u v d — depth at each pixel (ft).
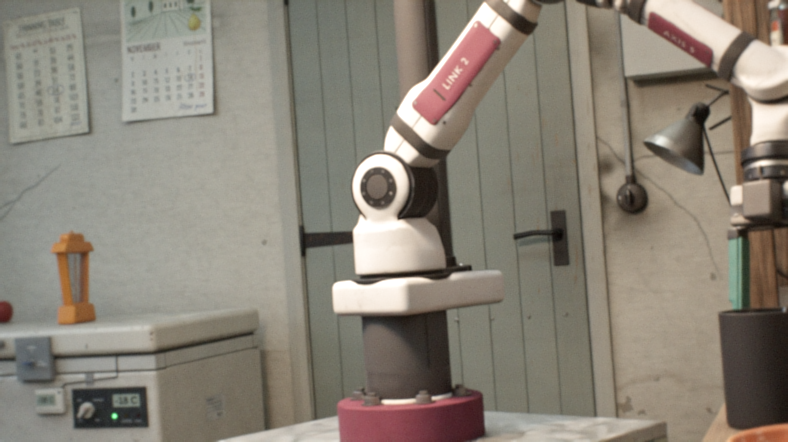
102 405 9.754
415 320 4.394
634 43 10.128
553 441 4.212
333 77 11.482
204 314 10.681
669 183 10.397
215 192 11.918
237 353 10.927
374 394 4.394
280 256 11.669
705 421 10.287
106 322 10.481
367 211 4.477
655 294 10.438
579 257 10.663
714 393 10.264
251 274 11.783
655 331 10.436
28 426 10.018
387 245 4.396
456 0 11.059
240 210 11.824
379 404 4.372
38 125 12.622
